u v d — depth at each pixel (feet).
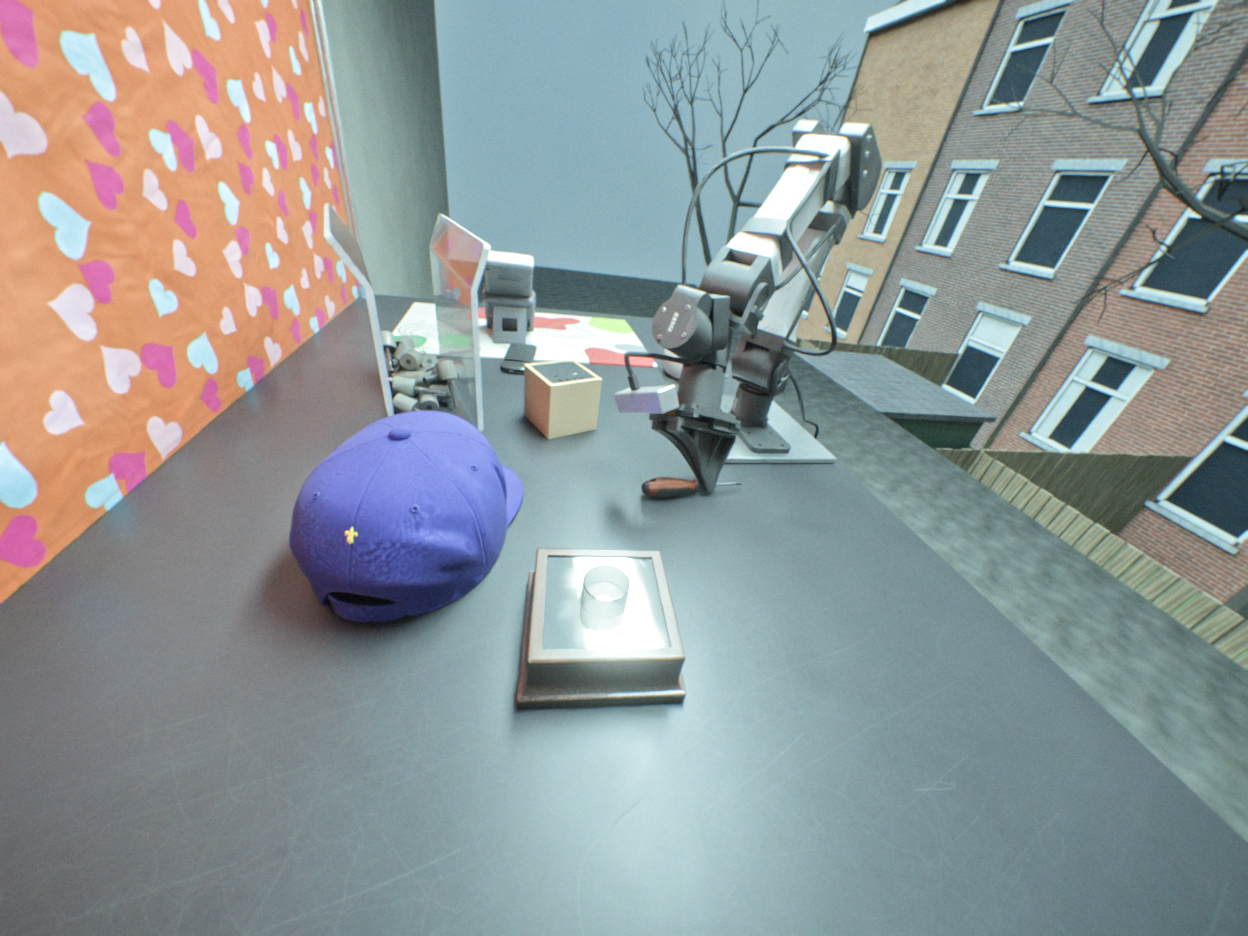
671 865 0.854
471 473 1.301
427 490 1.169
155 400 1.584
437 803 0.884
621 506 1.789
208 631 1.112
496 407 2.359
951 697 1.256
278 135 2.420
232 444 1.770
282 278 2.471
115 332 1.421
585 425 2.248
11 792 0.798
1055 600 6.138
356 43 4.829
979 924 0.839
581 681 1.071
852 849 0.916
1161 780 1.130
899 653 1.363
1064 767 1.126
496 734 1.009
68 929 0.674
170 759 0.878
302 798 0.859
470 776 0.932
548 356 3.090
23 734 0.874
